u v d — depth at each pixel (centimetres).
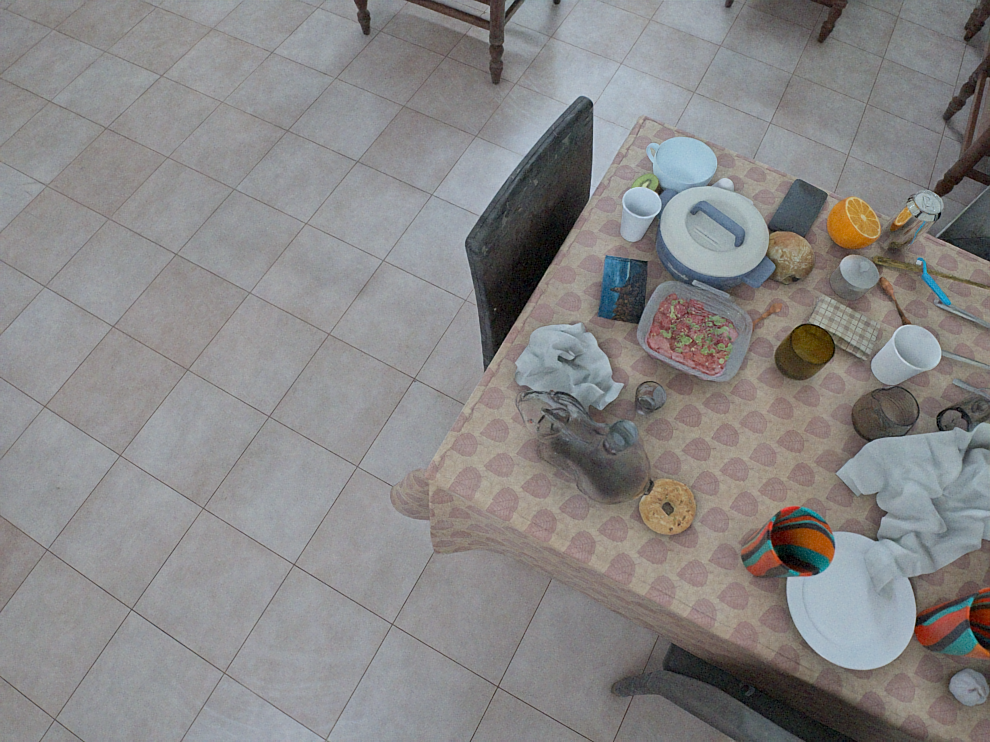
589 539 100.2
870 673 92.4
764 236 114.2
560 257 121.7
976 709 90.3
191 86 241.0
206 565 168.9
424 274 207.5
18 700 153.7
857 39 259.6
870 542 98.2
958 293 120.3
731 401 110.2
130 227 213.4
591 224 125.0
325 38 252.7
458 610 165.6
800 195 128.0
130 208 216.7
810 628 93.3
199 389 189.6
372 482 179.2
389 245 211.9
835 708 98.4
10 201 217.5
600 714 156.0
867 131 237.9
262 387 190.3
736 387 111.3
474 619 164.8
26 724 151.6
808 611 95.1
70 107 236.2
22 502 174.5
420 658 160.7
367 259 209.5
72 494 175.8
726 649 100.8
